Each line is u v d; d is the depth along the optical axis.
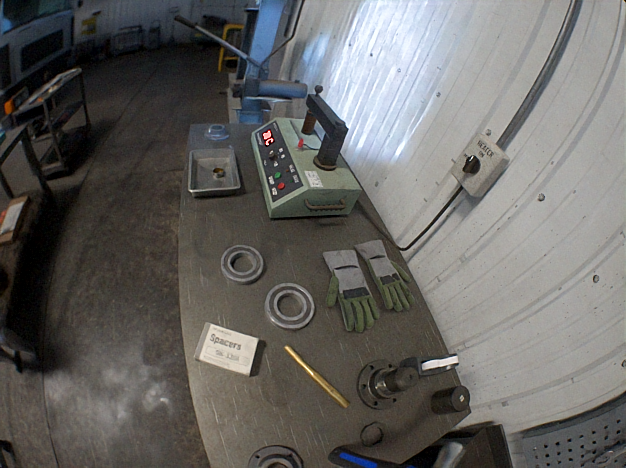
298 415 0.441
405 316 0.667
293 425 0.425
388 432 0.447
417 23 0.590
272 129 0.902
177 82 3.295
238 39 3.674
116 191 1.655
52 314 0.928
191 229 0.659
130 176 1.793
